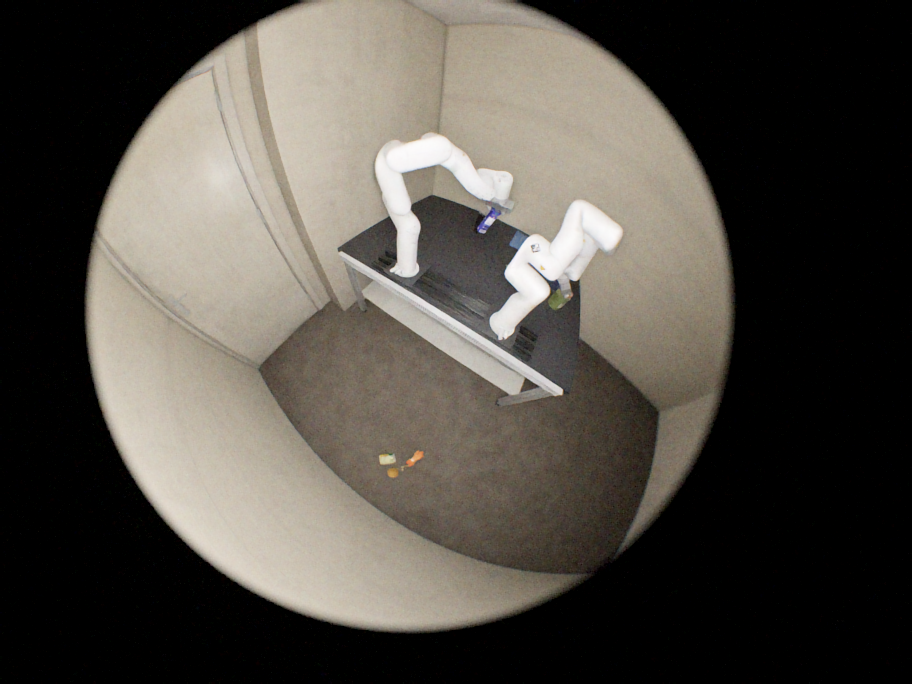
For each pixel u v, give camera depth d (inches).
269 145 20.44
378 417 47.19
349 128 26.89
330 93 17.74
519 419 45.69
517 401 38.97
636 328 36.52
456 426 45.87
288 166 23.68
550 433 41.46
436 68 24.16
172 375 13.13
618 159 17.01
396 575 9.31
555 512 23.53
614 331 45.76
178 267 18.17
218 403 21.41
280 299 49.15
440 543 23.61
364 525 21.45
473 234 47.27
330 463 37.93
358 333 62.55
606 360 54.29
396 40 12.32
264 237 34.88
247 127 15.35
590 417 41.64
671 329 22.22
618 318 42.19
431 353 59.13
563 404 46.57
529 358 26.11
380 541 18.12
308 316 64.00
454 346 50.79
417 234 27.93
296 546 7.94
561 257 15.14
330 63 12.00
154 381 8.42
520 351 26.88
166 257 14.72
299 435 40.91
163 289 15.97
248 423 25.92
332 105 20.20
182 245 17.36
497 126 34.13
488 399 50.20
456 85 28.87
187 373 17.42
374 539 18.07
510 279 22.03
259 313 44.29
